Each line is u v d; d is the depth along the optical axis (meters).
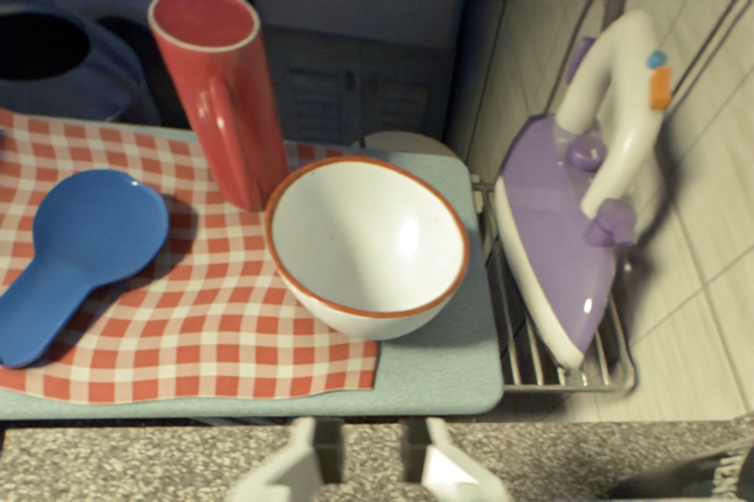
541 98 0.512
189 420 1.113
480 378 0.286
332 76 0.884
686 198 0.296
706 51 0.274
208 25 0.213
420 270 0.274
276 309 0.277
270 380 0.260
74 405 0.240
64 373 0.242
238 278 0.280
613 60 0.228
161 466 0.193
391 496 0.205
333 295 0.271
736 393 0.263
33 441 0.188
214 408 0.254
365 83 0.892
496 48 0.659
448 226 0.244
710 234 0.277
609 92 0.378
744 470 0.136
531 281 0.307
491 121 0.697
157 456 0.194
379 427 0.216
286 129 0.975
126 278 0.257
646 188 0.336
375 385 0.272
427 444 0.087
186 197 0.295
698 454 0.175
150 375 0.249
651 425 0.242
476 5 0.749
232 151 0.229
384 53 0.842
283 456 0.080
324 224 0.256
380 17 0.765
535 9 0.518
